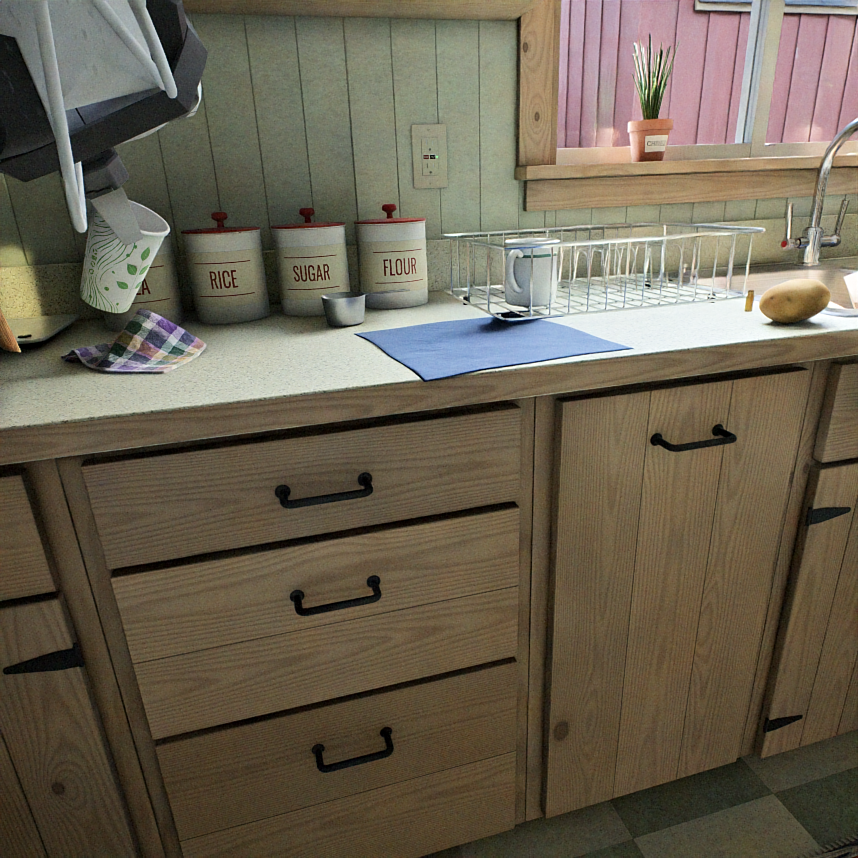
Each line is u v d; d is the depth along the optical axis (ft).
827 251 4.970
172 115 1.130
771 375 2.781
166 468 2.201
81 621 2.380
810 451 3.091
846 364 2.879
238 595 2.447
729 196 4.590
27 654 2.298
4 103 0.971
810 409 2.998
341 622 2.618
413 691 2.850
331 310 3.175
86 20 0.907
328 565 2.508
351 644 2.670
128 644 2.393
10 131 1.010
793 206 4.828
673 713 3.392
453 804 3.175
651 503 2.847
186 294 3.822
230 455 2.247
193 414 2.077
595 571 2.897
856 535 3.296
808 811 3.806
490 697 2.991
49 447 1.992
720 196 4.571
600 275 4.516
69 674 2.370
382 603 2.640
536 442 2.650
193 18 3.422
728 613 3.237
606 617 3.015
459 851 3.664
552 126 4.133
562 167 4.061
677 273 4.313
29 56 0.924
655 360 2.489
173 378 2.399
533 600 2.942
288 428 2.338
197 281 3.364
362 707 2.803
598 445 2.660
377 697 2.806
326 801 2.937
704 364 2.559
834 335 2.689
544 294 3.143
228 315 3.396
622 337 2.730
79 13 0.895
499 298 3.837
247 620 2.495
